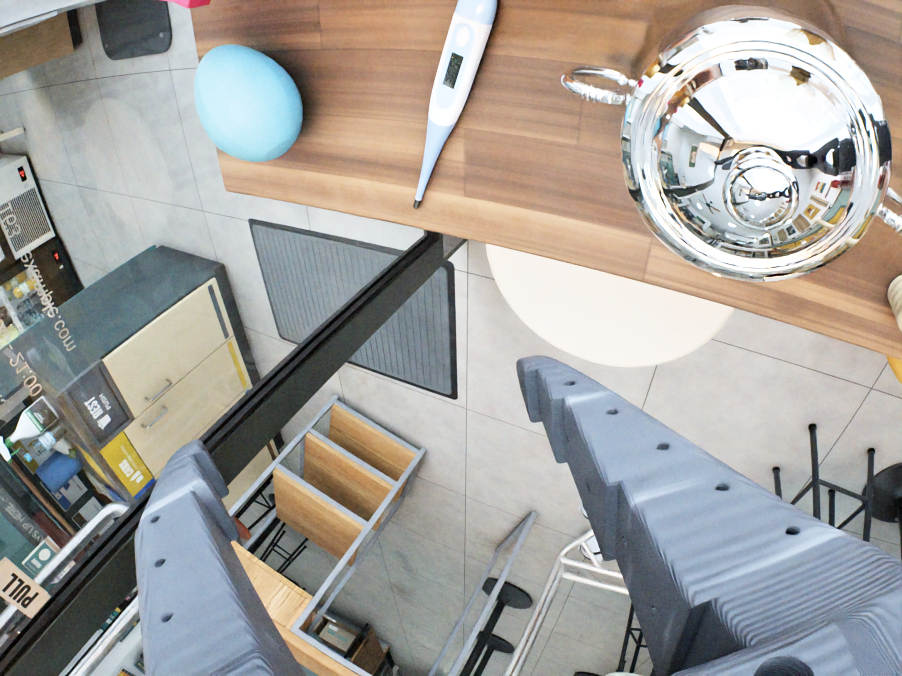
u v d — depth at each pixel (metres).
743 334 1.234
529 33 0.211
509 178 0.262
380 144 0.284
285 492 2.029
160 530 0.063
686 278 0.248
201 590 0.052
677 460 0.059
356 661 4.118
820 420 1.253
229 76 0.241
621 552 0.062
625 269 0.262
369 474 2.064
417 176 0.286
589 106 0.220
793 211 0.112
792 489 1.433
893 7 0.131
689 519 0.050
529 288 0.658
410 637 4.328
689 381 1.399
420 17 0.227
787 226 0.127
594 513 0.067
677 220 0.152
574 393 0.076
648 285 0.578
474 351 1.724
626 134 0.150
